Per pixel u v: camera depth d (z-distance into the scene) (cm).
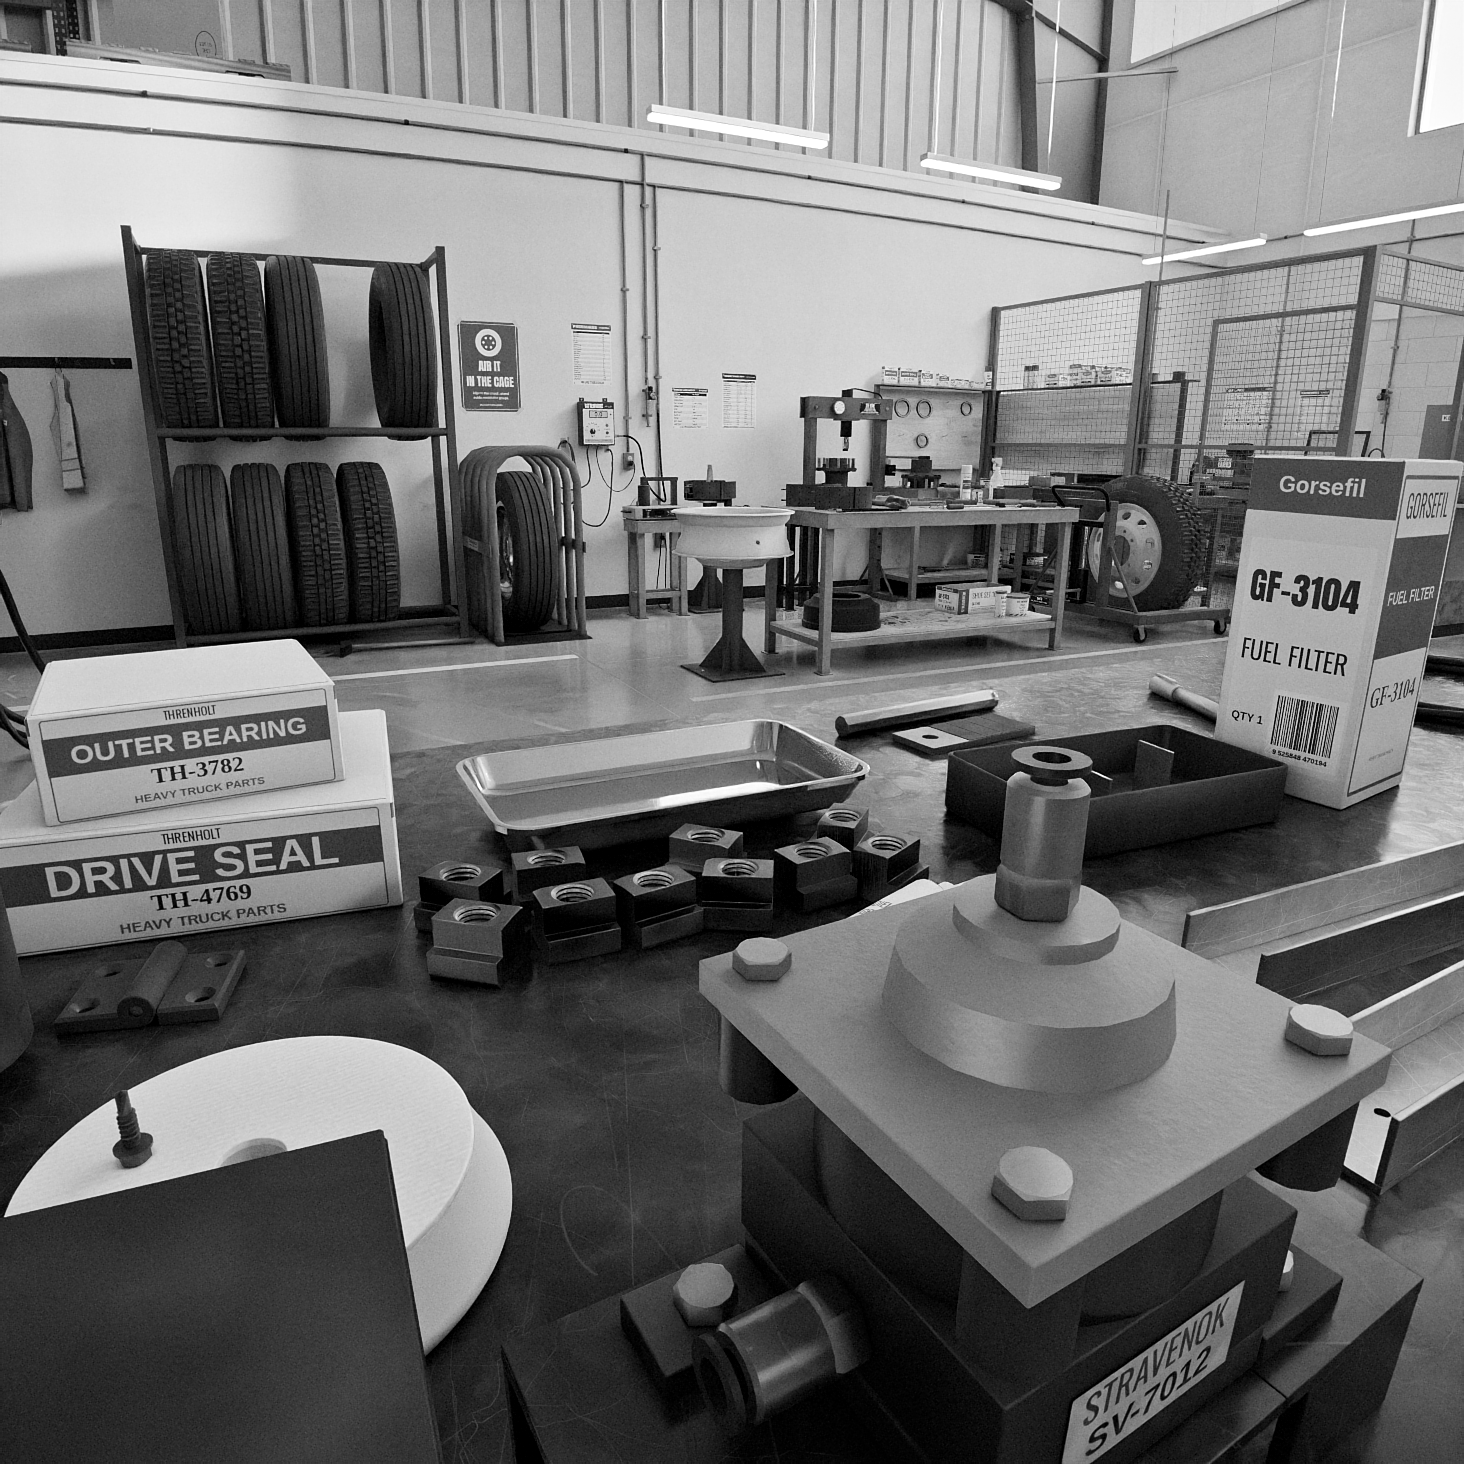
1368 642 62.3
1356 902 49.4
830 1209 19.3
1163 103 987.6
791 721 86.2
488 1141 31.0
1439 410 785.9
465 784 59.7
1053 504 587.6
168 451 595.5
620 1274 28.2
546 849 53.8
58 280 546.9
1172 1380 18.2
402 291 545.8
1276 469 65.4
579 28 822.5
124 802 46.5
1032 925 18.1
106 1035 39.2
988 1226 13.9
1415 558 62.9
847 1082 17.1
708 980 20.9
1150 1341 17.3
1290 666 66.8
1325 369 876.3
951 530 881.6
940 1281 17.1
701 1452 18.8
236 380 517.3
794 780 67.9
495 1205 28.9
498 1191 29.5
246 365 514.1
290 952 46.1
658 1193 31.4
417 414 571.7
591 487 723.2
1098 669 107.8
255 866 47.8
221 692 48.0
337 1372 13.6
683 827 54.5
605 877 54.7
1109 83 1044.1
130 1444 12.4
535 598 621.1
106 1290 14.8
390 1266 15.5
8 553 570.7
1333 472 62.4
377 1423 12.9
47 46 663.9
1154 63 989.7
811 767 68.5
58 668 53.2
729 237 720.1
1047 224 843.1
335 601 572.7
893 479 839.8
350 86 756.5
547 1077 37.2
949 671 546.4
